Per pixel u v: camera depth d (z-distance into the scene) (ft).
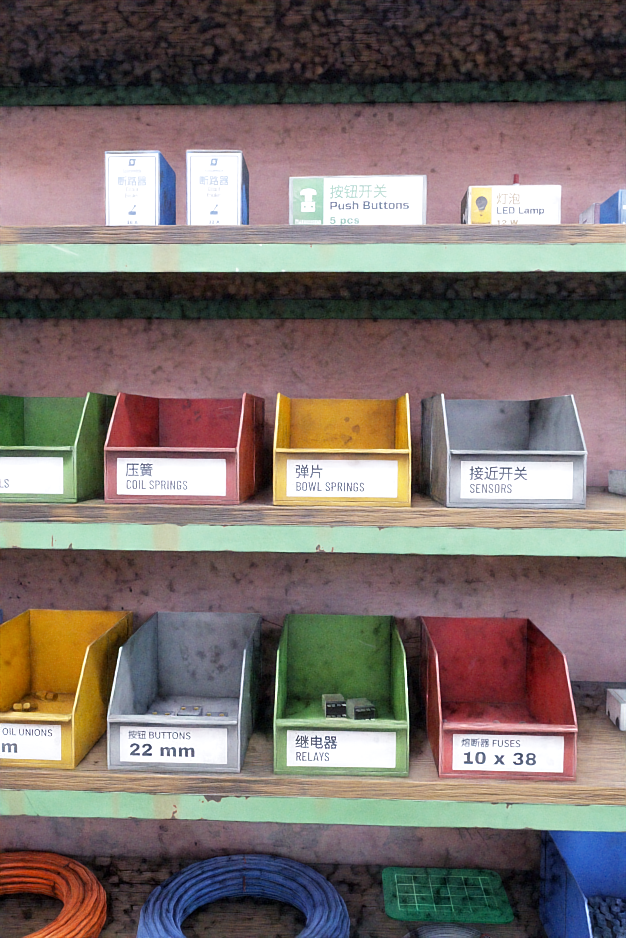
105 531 2.899
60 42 3.576
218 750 2.962
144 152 2.941
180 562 4.155
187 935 3.585
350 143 4.008
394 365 4.056
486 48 3.602
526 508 2.868
